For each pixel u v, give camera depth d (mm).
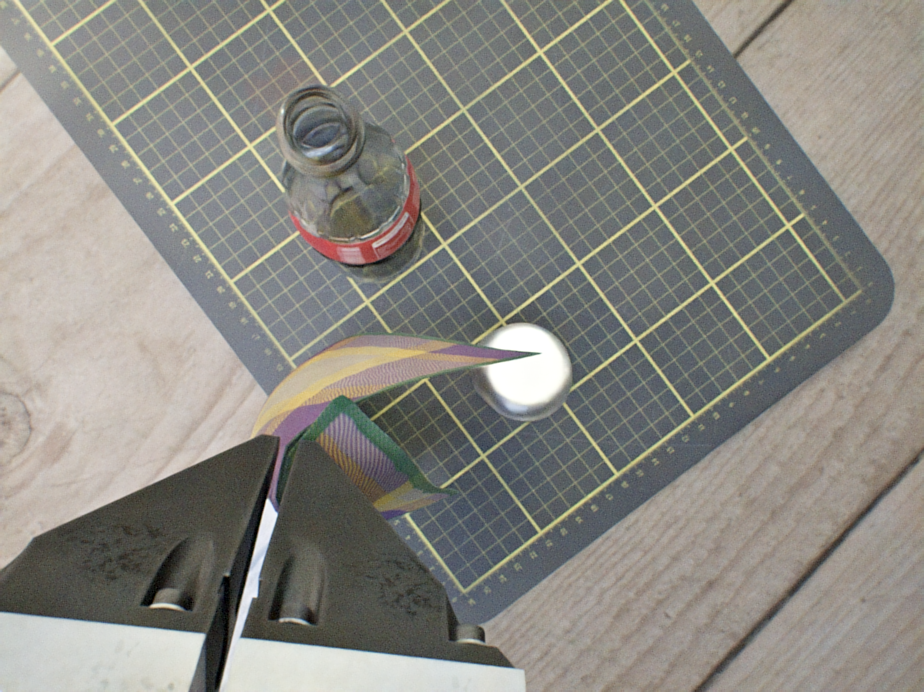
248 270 367
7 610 100
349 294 369
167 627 102
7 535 366
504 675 105
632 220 373
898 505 378
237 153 368
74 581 107
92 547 115
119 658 96
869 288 376
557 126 372
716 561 376
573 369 371
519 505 370
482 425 370
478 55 371
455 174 370
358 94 369
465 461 370
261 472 147
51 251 368
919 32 380
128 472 368
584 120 372
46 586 105
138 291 369
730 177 374
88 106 366
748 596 376
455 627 115
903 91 380
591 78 373
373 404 369
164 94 367
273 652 101
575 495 371
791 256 375
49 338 368
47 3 366
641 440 372
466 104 371
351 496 145
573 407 371
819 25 379
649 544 375
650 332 373
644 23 373
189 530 124
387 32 370
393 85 370
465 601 369
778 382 374
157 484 135
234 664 98
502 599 370
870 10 379
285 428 203
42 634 96
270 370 367
